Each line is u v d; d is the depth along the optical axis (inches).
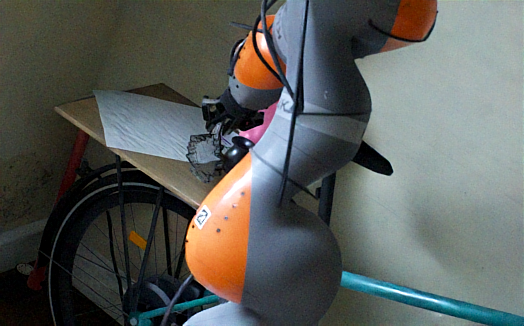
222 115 85.37
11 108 107.06
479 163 94.82
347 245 103.59
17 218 118.44
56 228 105.03
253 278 63.03
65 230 104.38
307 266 63.29
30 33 103.12
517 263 94.58
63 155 119.19
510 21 90.87
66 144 118.51
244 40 81.55
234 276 63.25
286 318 64.80
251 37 77.11
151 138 93.81
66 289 106.52
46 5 102.78
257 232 62.81
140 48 112.53
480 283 96.85
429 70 95.75
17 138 110.57
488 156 94.25
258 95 79.36
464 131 95.03
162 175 88.76
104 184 100.45
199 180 90.24
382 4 62.16
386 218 100.80
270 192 62.99
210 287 64.49
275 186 62.99
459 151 95.64
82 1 107.00
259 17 68.60
